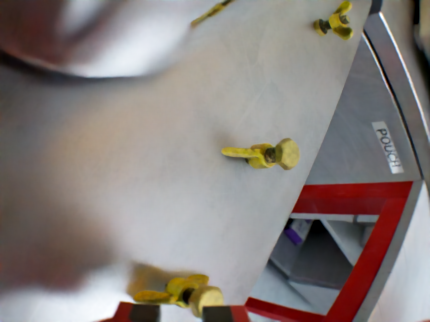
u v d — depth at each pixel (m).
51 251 0.118
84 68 0.111
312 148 0.233
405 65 0.418
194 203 0.165
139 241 0.144
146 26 0.089
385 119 0.508
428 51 0.463
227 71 0.186
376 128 0.533
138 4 0.077
